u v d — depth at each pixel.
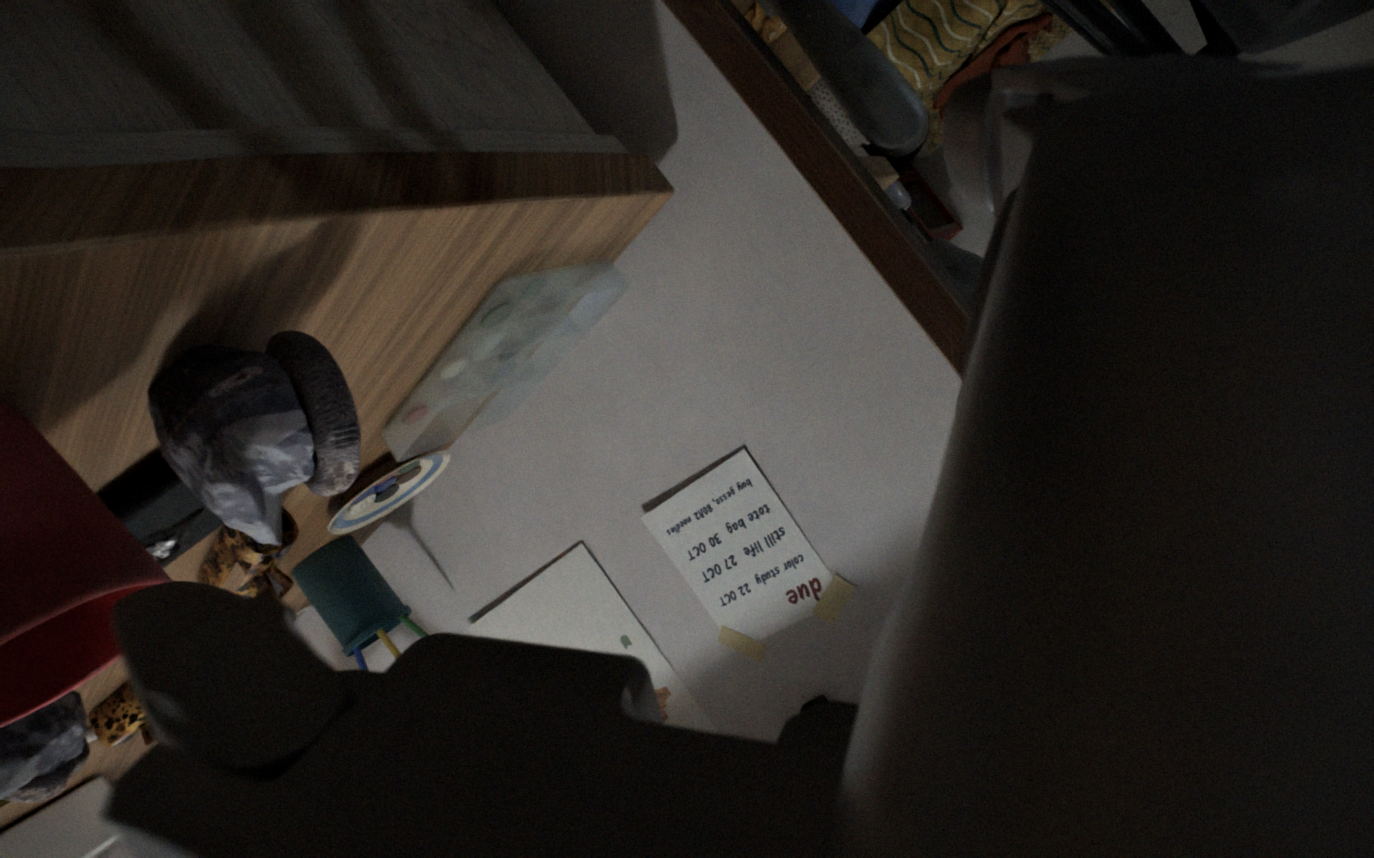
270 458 0.345
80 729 0.492
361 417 0.568
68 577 0.251
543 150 0.515
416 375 0.568
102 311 0.289
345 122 0.417
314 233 0.345
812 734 0.055
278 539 0.392
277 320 0.385
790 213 0.583
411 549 0.905
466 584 0.880
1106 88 0.080
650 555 0.746
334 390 0.344
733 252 0.613
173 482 0.407
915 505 0.609
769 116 0.540
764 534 0.678
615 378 0.701
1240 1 0.182
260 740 0.059
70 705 0.491
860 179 0.527
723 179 0.598
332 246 0.363
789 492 0.656
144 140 0.306
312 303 0.394
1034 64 0.116
